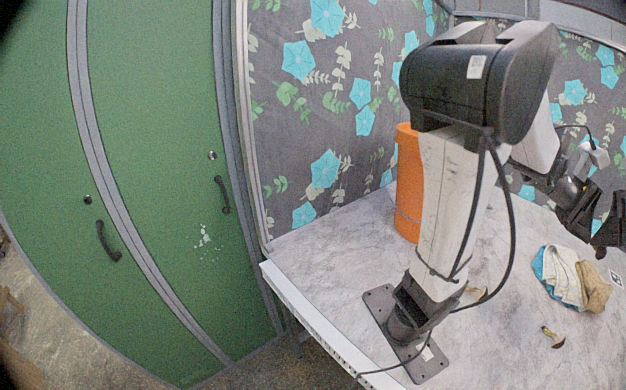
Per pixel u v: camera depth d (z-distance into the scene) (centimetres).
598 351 14.9
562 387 14.1
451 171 14.0
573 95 43.2
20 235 14.5
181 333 53.6
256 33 30.1
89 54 17.6
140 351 43.1
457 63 9.9
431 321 23.8
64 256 24.0
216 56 35.5
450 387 22.1
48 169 18.6
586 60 32.2
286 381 79.0
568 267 31.5
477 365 24.2
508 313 31.5
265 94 36.9
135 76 26.2
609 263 33.4
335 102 48.9
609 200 40.2
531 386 17.4
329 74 44.2
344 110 51.9
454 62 10.1
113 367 60.9
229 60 37.8
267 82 36.0
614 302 21.6
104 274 32.4
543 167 18.9
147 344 44.7
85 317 28.8
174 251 45.3
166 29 25.9
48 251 20.6
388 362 27.4
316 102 45.3
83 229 27.1
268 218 49.6
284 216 52.8
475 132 10.5
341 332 32.8
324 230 57.3
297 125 44.7
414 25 55.5
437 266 20.0
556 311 28.1
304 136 47.2
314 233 56.1
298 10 32.3
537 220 59.6
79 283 27.4
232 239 57.0
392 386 24.1
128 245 36.0
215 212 50.4
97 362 58.4
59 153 19.8
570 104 45.6
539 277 36.9
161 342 48.5
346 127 54.8
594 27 35.7
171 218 42.3
